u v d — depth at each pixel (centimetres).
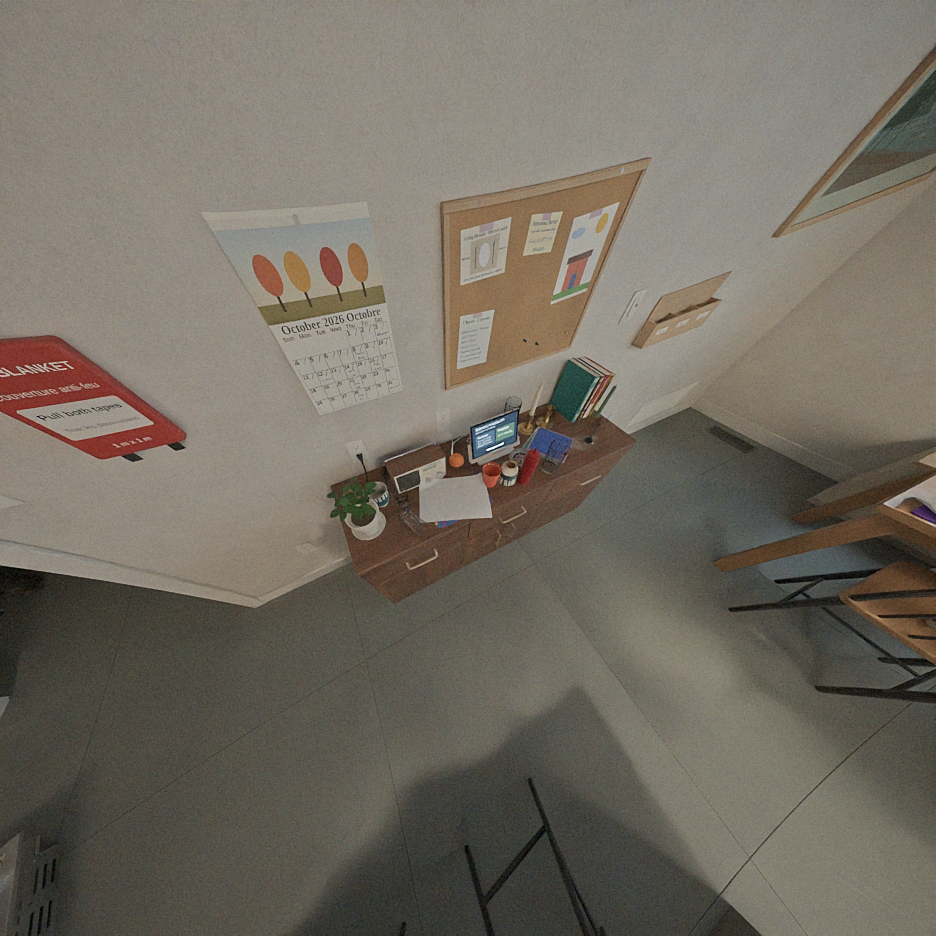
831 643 145.8
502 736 124.4
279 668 141.6
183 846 113.0
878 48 86.5
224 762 123.9
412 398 95.4
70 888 111.2
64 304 49.4
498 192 62.6
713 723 127.6
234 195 47.8
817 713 130.9
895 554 171.7
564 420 129.5
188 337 57.8
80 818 119.5
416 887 104.6
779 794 117.4
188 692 138.3
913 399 170.7
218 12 39.1
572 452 117.1
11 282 46.5
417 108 50.2
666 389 198.7
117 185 43.7
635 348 138.5
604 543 176.7
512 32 50.2
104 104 40.0
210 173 45.6
